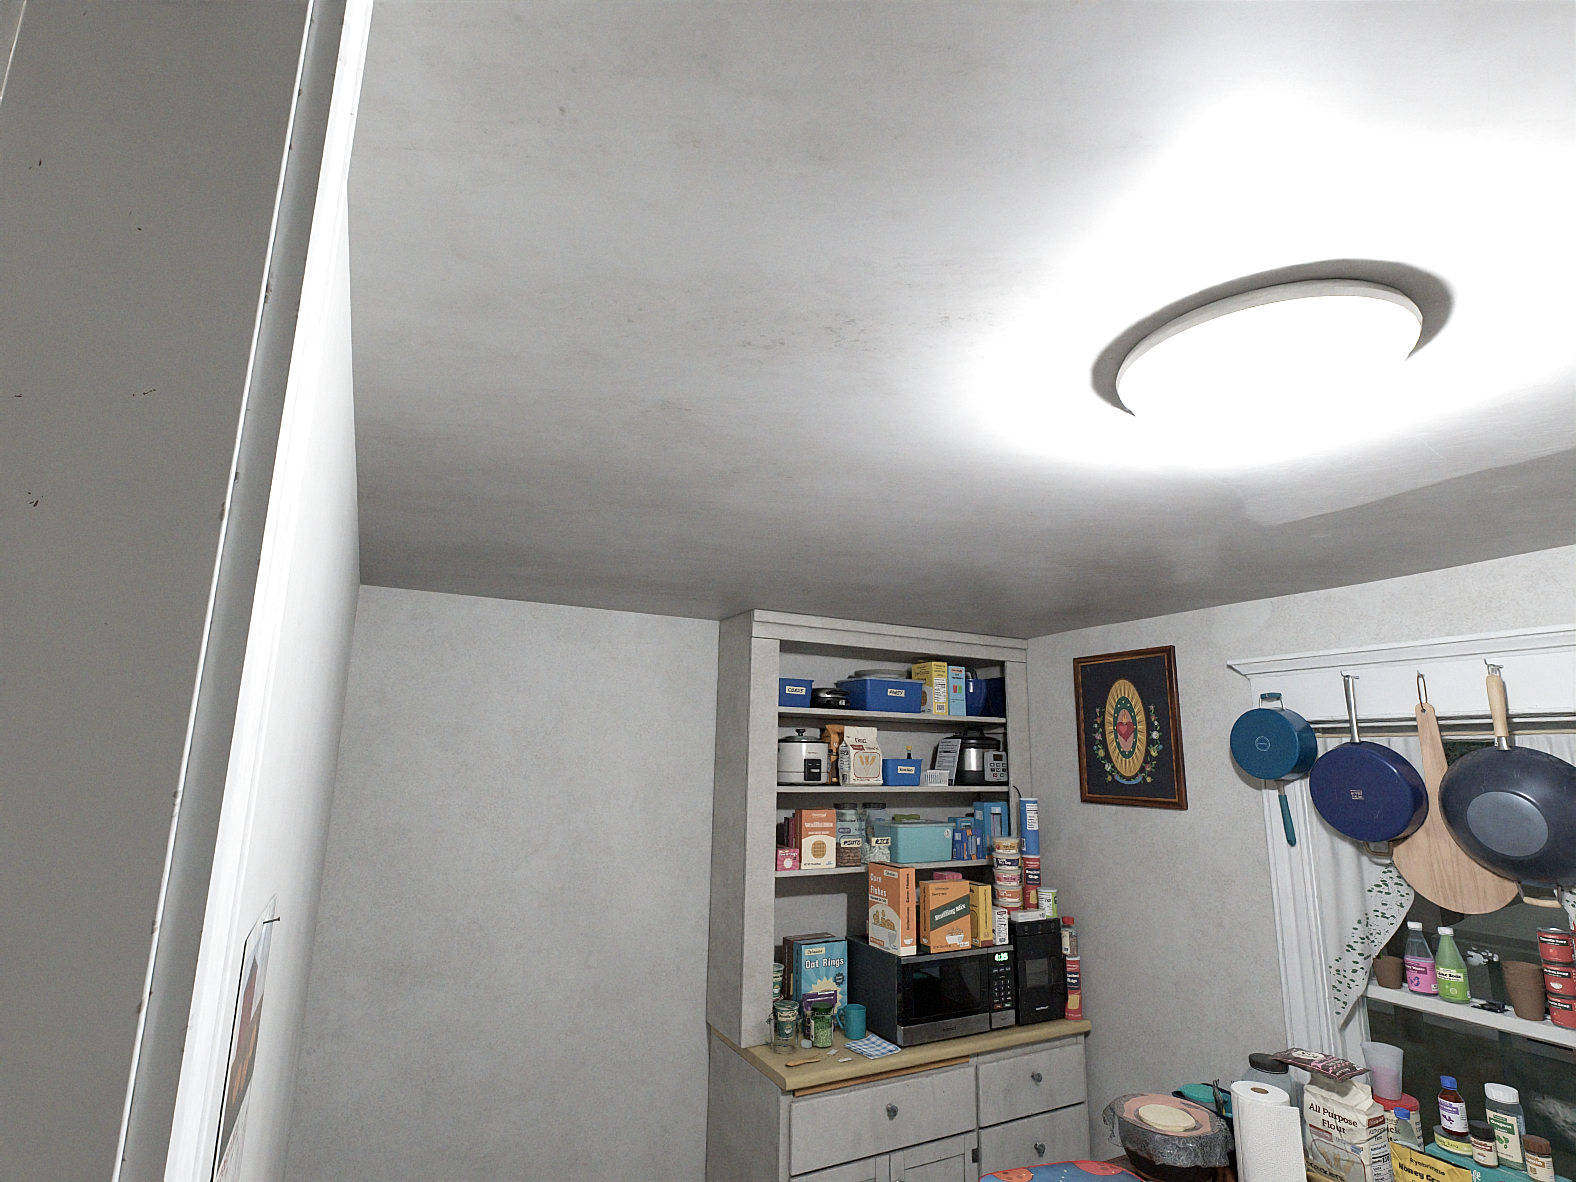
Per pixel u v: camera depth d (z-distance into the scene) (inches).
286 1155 92.22
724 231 33.78
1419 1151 74.75
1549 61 24.70
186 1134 16.47
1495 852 78.25
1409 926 89.98
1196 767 112.07
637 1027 113.62
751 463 59.76
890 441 55.05
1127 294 37.54
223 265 17.10
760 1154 100.83
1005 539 78.57
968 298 37.87
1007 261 35.06
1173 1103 89.73
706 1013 118.19
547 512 73.73
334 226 21.98
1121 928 120.06
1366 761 89.00
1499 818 77.73
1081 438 53.81
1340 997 92.64
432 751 107.26
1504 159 28.62
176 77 17.29
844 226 33.19
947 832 130.91
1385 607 93.11
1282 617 103.64
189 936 15.09
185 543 15.95
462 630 111.64
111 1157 13.93
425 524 78.44
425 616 109.70
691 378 46.88
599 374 46.64
